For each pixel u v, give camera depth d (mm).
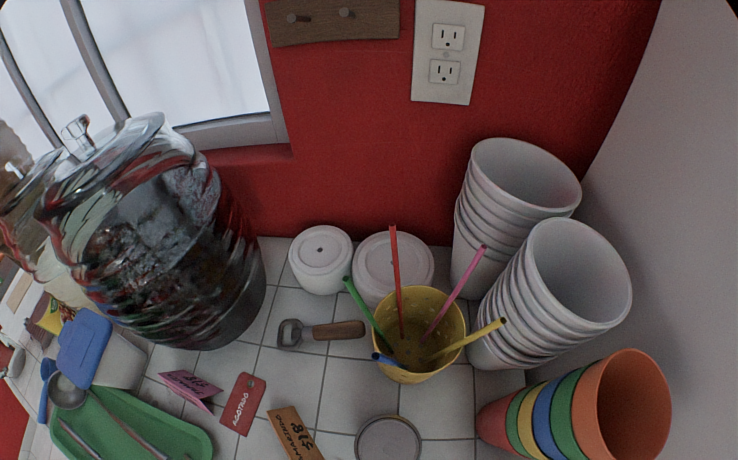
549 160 261
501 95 249
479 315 266
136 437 232
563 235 200
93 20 198
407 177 365
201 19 246
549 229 197
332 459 267
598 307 172
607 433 122
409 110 283
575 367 242
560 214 205
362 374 341
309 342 373
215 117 381
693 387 84
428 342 363
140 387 308
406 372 234
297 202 428
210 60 299
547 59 202
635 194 174
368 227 462
